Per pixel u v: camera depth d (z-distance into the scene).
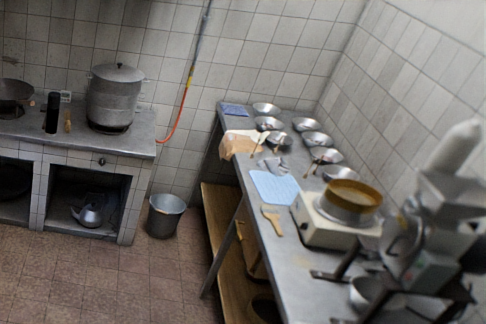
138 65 2.984
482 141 1.638
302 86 2.891
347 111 2.561
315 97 2.918
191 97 3.054
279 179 2.290
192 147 3.274
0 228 3.191
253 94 2.973
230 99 3.018
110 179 3.557
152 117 3.062
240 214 2.262
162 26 2.815
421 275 1.349
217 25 2.759
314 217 1.853
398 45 2.211
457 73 1.809
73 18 2.875
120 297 2.759
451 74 1.840
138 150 2.691
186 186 3.480
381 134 2.221
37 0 2.846
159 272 2.954
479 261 1.387
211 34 2.795
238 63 2.872
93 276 2.883
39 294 2.732
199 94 3.033
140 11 2.784
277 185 2.243
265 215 2.021
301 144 2.619
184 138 3.242
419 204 1.406
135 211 2.946
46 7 2.862
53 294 2.740
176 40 2.851
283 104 2.979
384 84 2.267
